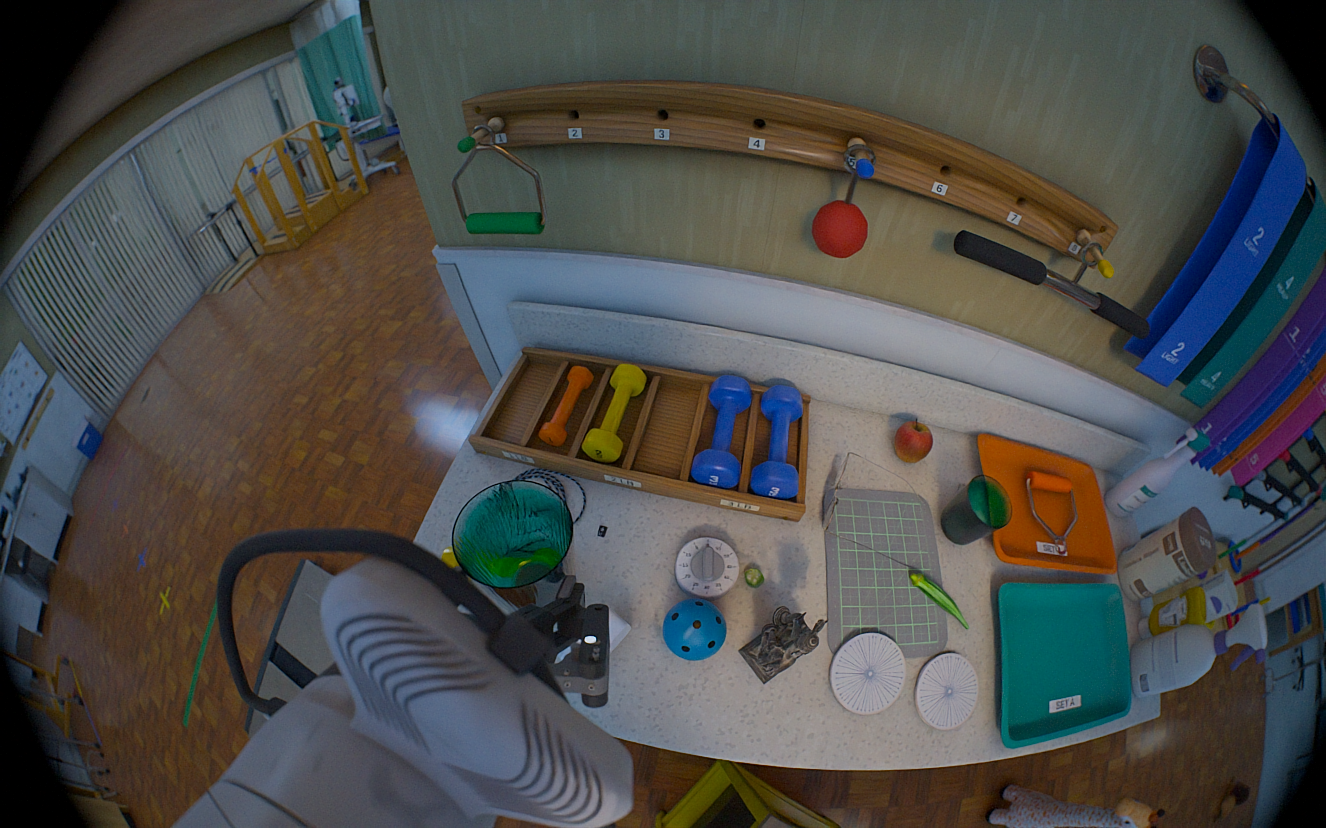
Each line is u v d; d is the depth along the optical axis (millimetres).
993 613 435
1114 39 113
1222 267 164
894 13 215
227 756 616
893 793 851
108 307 1253
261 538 68
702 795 789
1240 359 212
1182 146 144
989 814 719
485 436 568
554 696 84
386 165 3726
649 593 463
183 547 1090
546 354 639
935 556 485
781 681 404
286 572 1154
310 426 1582
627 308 614
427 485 1439
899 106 296
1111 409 489
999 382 541
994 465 572
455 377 1769
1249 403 239
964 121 281
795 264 497
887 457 581
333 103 3147
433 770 65
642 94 319
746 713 384
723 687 401
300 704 62
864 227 347
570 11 270
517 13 269
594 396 599
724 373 639
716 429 547
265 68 1992
